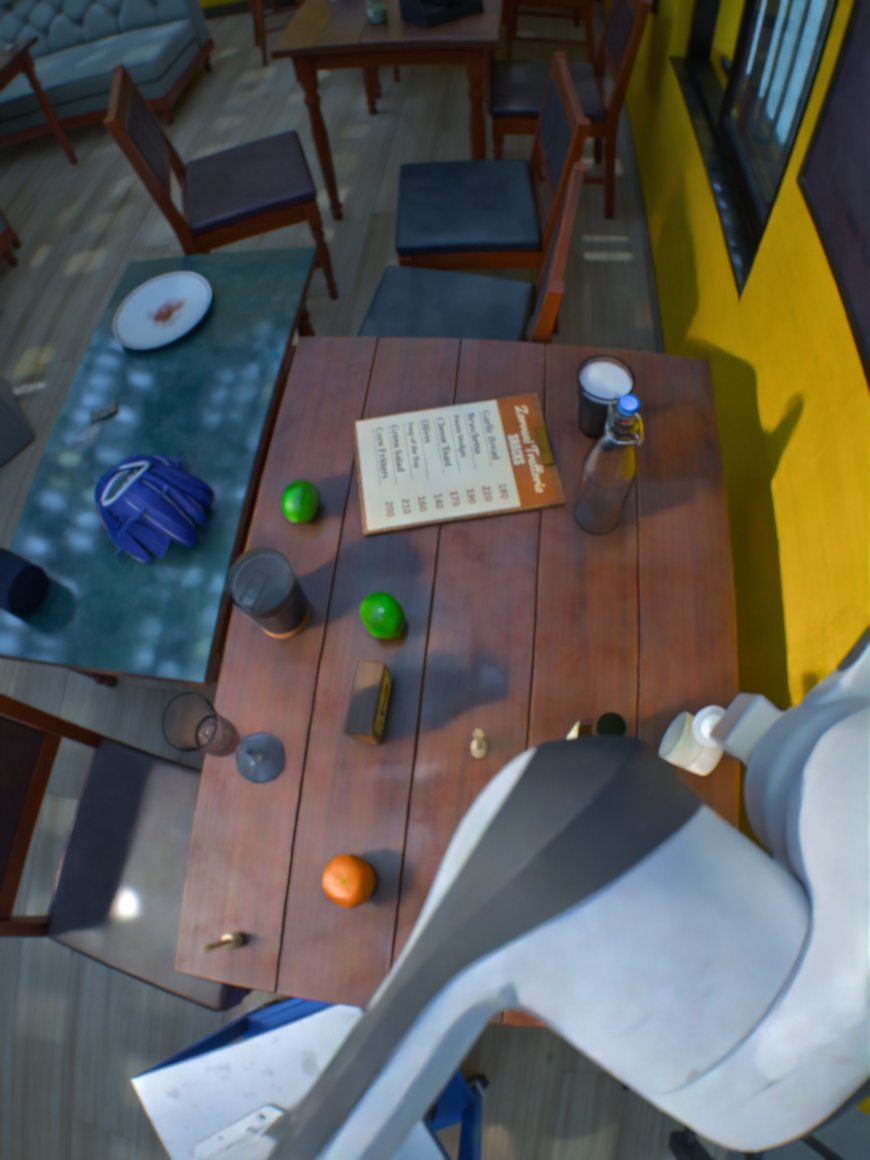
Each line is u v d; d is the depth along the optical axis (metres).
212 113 2.772
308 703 0.887
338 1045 0.802
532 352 1.076
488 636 0.905
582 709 0.861
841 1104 0.155
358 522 0.980
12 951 1.457
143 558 1.294
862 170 0.618
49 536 1.354
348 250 2.256
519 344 1.084
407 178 1.843
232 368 1.481
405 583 0.941
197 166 1.849
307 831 0.826
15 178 2.781
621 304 2.082
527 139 2.477
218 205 1.748
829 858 0.172
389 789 0.840
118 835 1.124
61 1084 1.320
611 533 0.948
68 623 1.274
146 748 1.648
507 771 0.228
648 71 1.914
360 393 1.066
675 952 0.176
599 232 2.223
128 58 2.407
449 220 1.751
